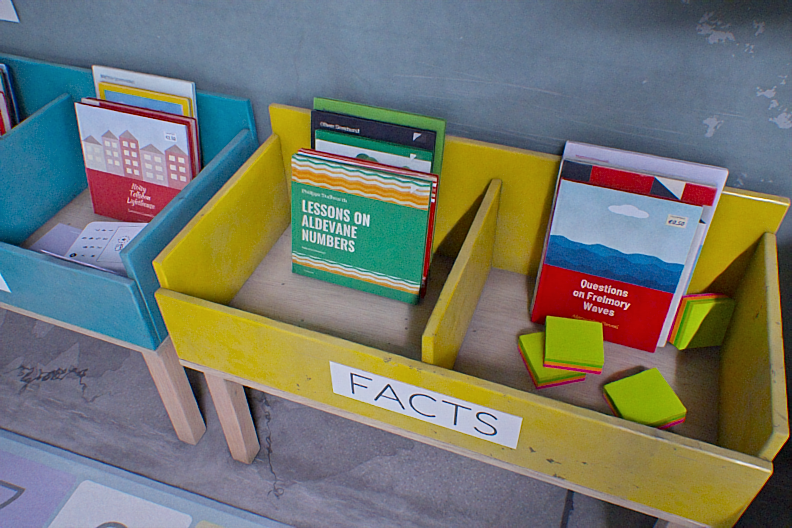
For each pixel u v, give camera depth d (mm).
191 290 988
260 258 1175
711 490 766
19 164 1183
